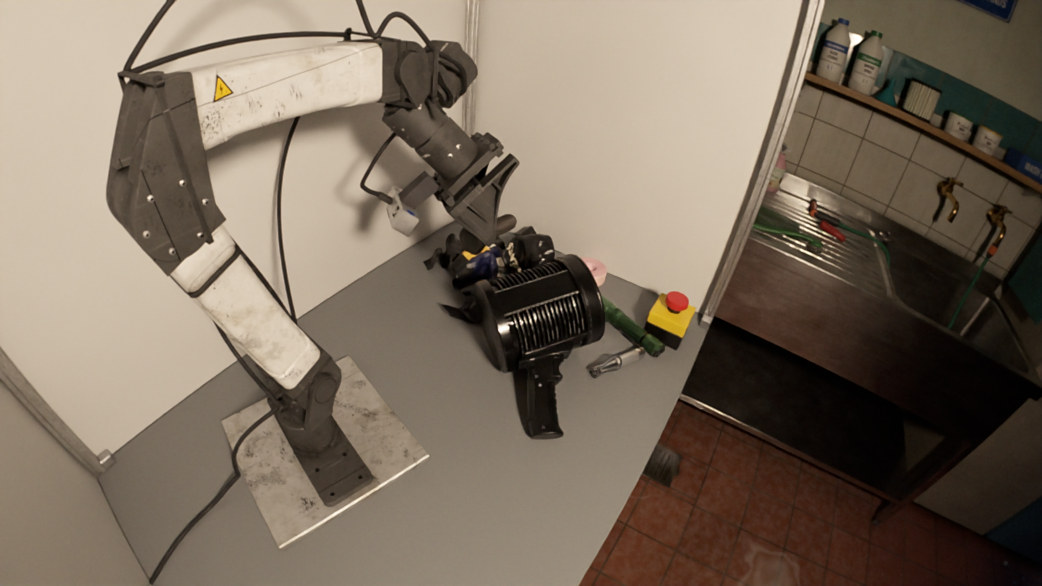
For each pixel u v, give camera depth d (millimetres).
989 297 1065
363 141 671
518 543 460
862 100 1053
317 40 507
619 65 641
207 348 565
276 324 378
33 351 327
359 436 539
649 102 649
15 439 252
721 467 1555
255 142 506
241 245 556
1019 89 769
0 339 287
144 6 298
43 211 298
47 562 186
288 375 405
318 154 607
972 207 1054
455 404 607
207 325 553
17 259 286
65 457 356
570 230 880
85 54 272
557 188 843
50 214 306
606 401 630
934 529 1259
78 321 373
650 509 1418
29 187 275
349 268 773
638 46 606
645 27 582
